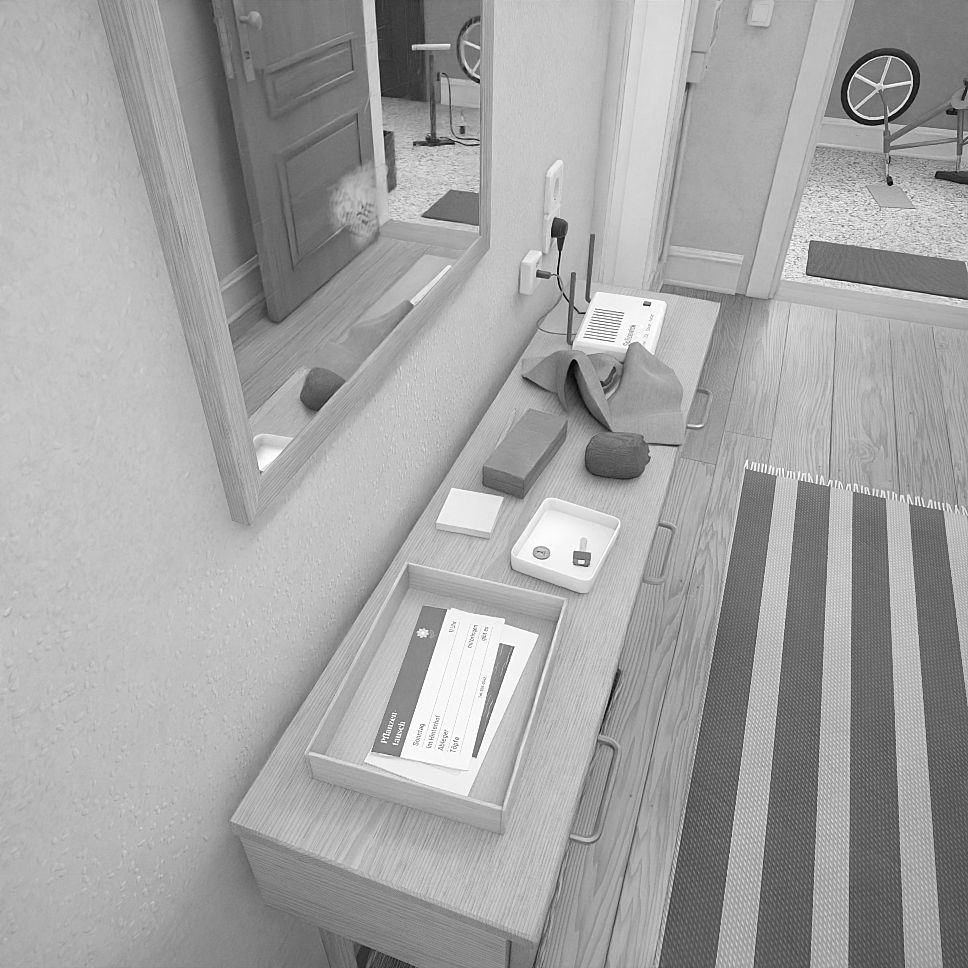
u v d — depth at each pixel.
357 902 0.790
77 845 0.596
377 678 0.881
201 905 0.803
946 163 4.833
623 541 1.058
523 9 1.099
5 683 0.493
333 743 0.819
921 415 2.776
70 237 0.463
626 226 2.894
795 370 2.993
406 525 1.126
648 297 1.598
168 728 0.675
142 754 0.648
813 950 1.451
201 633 0.690
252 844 0.791
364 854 0.736
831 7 2.739
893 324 3.276
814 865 1.570
